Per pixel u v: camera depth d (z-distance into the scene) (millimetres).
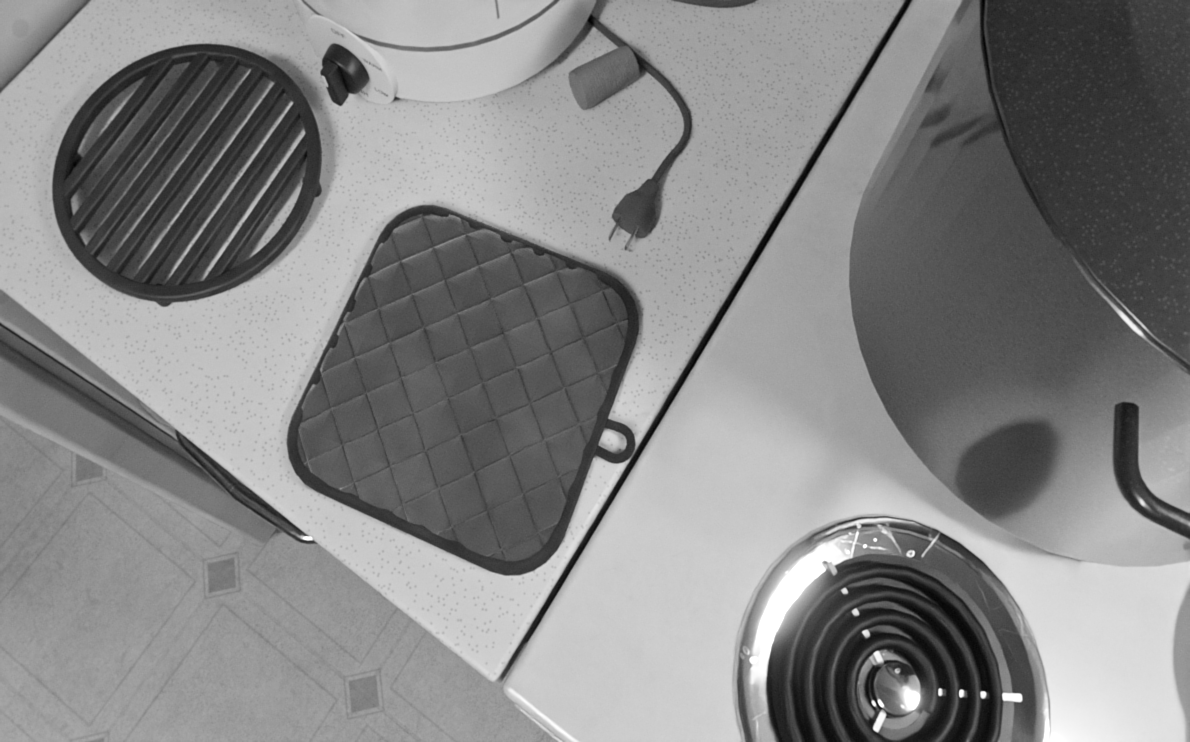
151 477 1015
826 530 522
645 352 559
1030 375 384
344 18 537
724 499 530
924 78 455
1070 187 324
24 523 1432
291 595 1403
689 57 629
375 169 597
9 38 608
